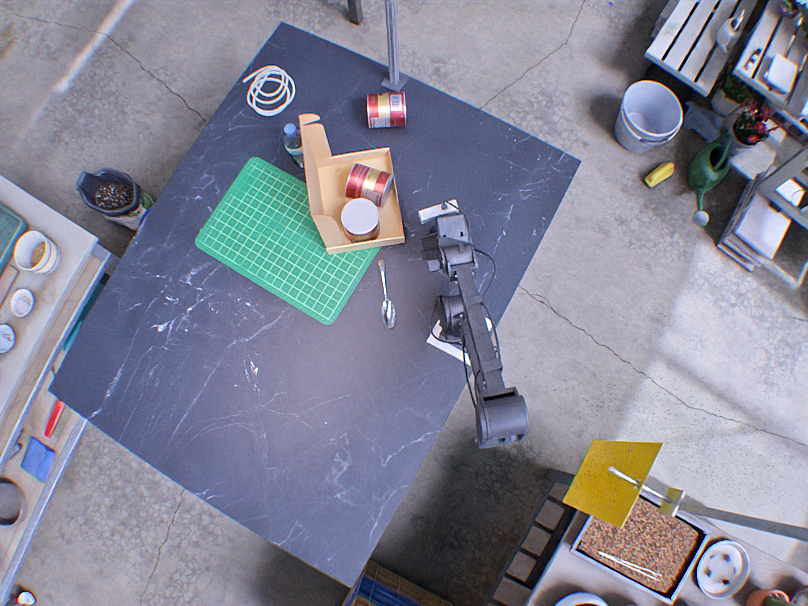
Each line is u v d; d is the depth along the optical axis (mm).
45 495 2126
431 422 1543
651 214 2517
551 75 2646
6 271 1663
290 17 2724
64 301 1732
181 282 1619
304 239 1634
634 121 2587
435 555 2271
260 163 1678
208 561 2271
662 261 2477
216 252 1631
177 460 1530
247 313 1601
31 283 1666
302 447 1535
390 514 1501
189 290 1615
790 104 2046
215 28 2722
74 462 2346
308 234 1636
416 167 1671
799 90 2058
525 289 2461
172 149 2601
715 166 2347
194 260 1630
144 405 1558
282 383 1566
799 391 2363
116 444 2361
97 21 2758
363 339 1585
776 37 2106
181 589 2248
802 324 2417
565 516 2006
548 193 1653
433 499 2312
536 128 2595
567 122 2600
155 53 2704
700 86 2302
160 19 2744
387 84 1709
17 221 1699
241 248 1632
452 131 1691
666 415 2357
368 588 1915
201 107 2639
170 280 1621
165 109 2642
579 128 2594
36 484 2134
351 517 1500
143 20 2746
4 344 1628
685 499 2291
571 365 2401
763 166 2558
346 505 1506
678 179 2546
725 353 2400
